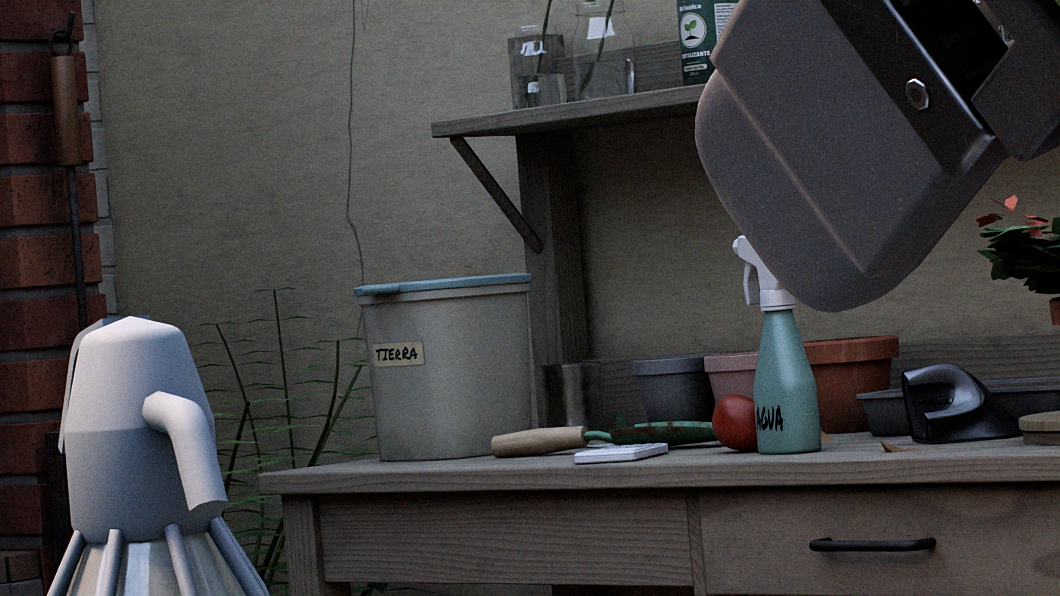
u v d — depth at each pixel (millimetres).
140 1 4271
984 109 362
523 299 3407
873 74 377
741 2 396
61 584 944
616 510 3041
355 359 4007
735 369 3289
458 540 3199
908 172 380
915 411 2933
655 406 3394
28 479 3311
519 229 3645
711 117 415
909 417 2961
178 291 4251
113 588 929
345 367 4021
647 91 3573
